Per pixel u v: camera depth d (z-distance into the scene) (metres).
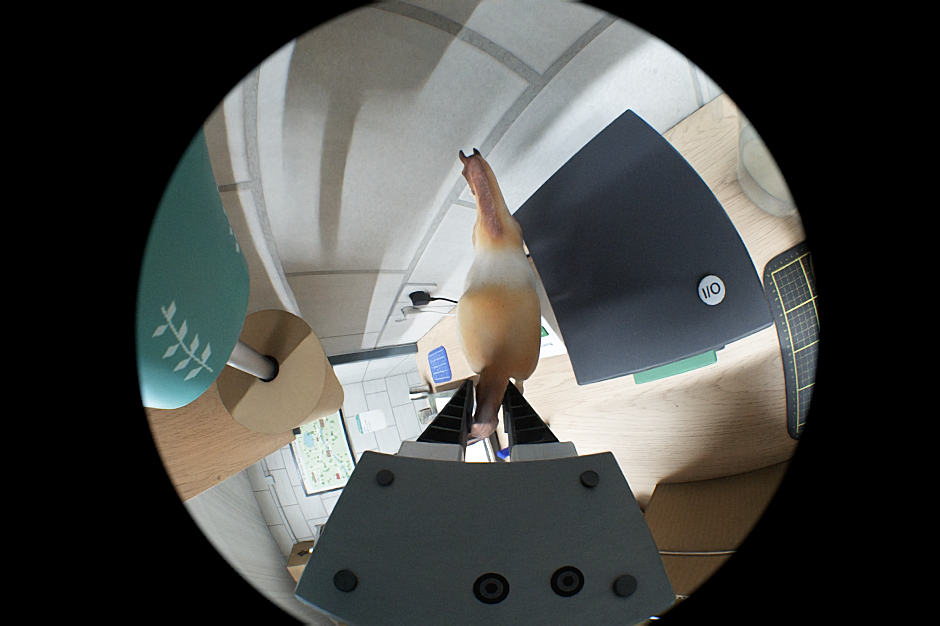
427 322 0.769
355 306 0.475
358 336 0.685
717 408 0.162
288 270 0.266
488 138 0.183
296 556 0.759
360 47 0.056
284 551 0.824
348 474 1.563
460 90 0.121
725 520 0.073
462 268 0.466
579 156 0.151
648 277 0.129
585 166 0.150
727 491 0.105
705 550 0.062
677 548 0.090
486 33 0.067
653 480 0.226
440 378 0.815
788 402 0.070
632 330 0.144
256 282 0.248
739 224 0.119
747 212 0.104
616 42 0.058
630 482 0.260
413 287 0.464
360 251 0.304
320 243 0.250
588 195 0.156
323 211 0.203
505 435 0.532
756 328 0.064
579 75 0.106
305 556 0.797
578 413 0.354
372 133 0.140
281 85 0.053
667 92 0.096
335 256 0.290
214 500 0.438
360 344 0.779
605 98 0.129
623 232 0.139
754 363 0.122
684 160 0.082
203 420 0.139
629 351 0.147
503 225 0.132
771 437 0.083
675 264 0.110
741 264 0.069
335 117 0.108
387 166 0.183
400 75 0.093
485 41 0.075
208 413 0.157
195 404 0.130
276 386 0.173
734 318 0.078
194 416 0.121
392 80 0.095
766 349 0.107
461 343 0.120
